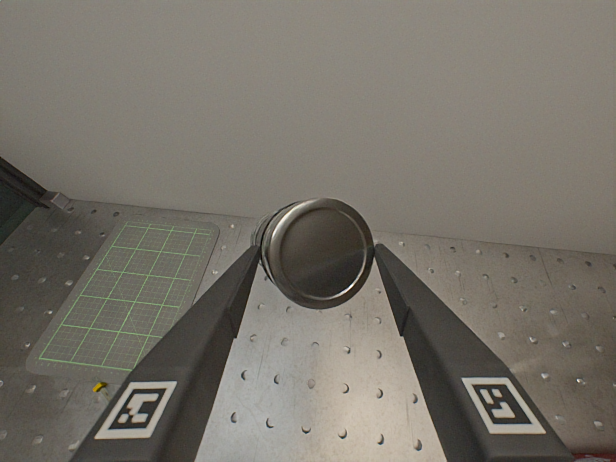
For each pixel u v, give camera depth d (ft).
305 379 1.216
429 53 0.790
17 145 1.381
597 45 0.730
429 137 1.040
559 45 0.739
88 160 1.416
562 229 1.445
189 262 1.534
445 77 0.843
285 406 1.158
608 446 1.099
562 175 1.126
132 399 0.225
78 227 1.672
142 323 1.341
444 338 0.282
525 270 1.538
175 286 1.452
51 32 0.872
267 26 0.780
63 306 1.386
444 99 0.903
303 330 1.337
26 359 1.254
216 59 0.879
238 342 1.302
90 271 1.497
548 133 0.968
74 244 1.603
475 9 0.692
